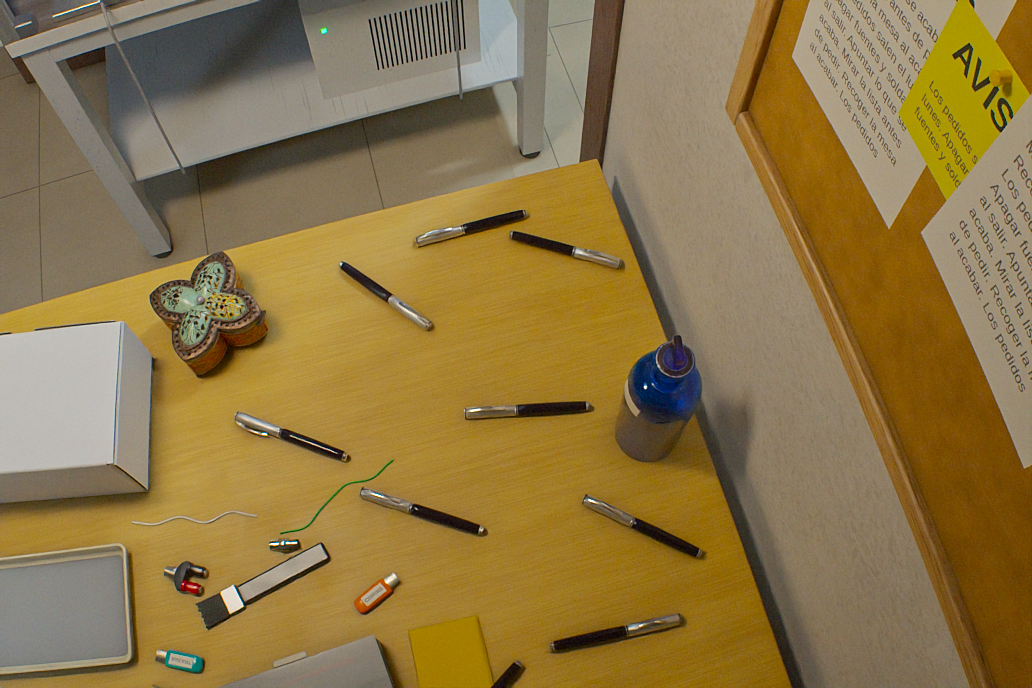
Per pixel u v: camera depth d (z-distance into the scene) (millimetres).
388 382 1038
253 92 1848
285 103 1835
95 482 932
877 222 564
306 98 1840
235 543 960
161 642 914
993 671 534
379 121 2104
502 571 954
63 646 905
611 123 1169
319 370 1043
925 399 557
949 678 624
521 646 922
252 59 1885
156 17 1364
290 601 937
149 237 1871
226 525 968
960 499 540
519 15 1677
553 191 1143
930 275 518
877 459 674
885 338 592
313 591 942
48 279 1933
